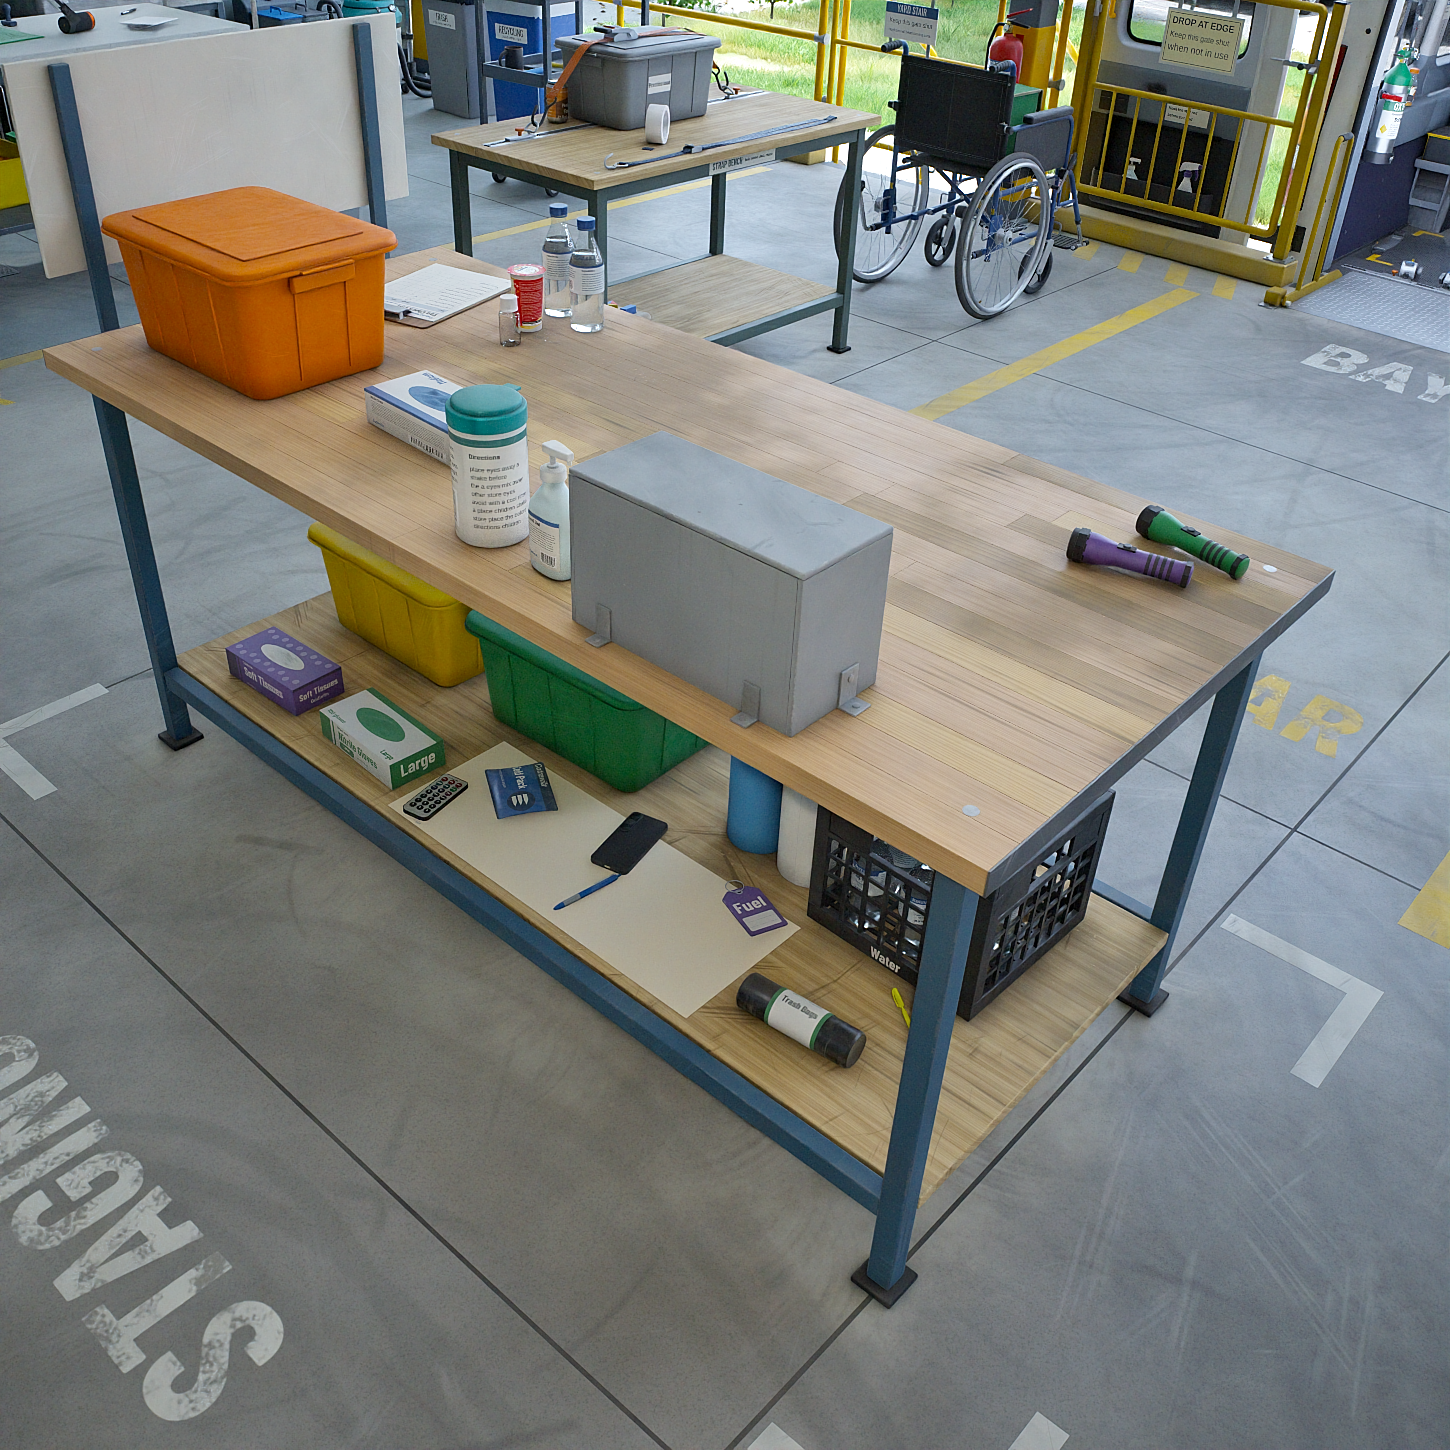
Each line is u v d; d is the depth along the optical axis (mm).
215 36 2489
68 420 4283
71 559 3580
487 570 1873
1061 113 5101
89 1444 1743
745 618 1556
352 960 2464
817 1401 1837
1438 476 4339
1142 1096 2281
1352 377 5015
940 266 5860
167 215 2367
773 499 1607
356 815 2501
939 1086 1742
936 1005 1632
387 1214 2045
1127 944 2306
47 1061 2247
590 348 2554
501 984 2432
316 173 2760
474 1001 2397
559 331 2620
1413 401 4852
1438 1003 2474
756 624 1548
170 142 2510
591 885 2373
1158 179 6240
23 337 4845
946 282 5688
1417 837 2859
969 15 15077
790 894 2376
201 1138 2140
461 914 2570
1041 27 5951
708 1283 1975
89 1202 2036
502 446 1840
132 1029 2312
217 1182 2076
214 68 2513
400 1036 2326
